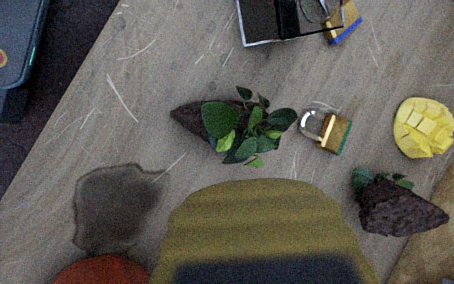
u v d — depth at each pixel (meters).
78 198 0.342
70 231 0.345
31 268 0.336
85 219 0.349
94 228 0.353
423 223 0.429
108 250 0.365
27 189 0.321
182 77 0.362
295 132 0.436
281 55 0.406
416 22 0.486
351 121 0.472
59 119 0.321
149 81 0.348
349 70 0.453
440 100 0.541
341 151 0.452
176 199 0.386
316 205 0.173
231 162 0.366
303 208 0.172
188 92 0.368
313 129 0.447
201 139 0.384
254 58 0.392
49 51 1.067
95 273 0.316
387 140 0.509
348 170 0.488
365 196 0.441
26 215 0.325
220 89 0.382
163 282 0.134
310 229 0.155
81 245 0.352
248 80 0.394
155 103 0.355
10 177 1.090
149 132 0.359
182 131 0.373
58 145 0.325
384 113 0.495
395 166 0.527
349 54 0.448
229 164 0.405
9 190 0.316
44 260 0.340
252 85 0.398
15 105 0.963
